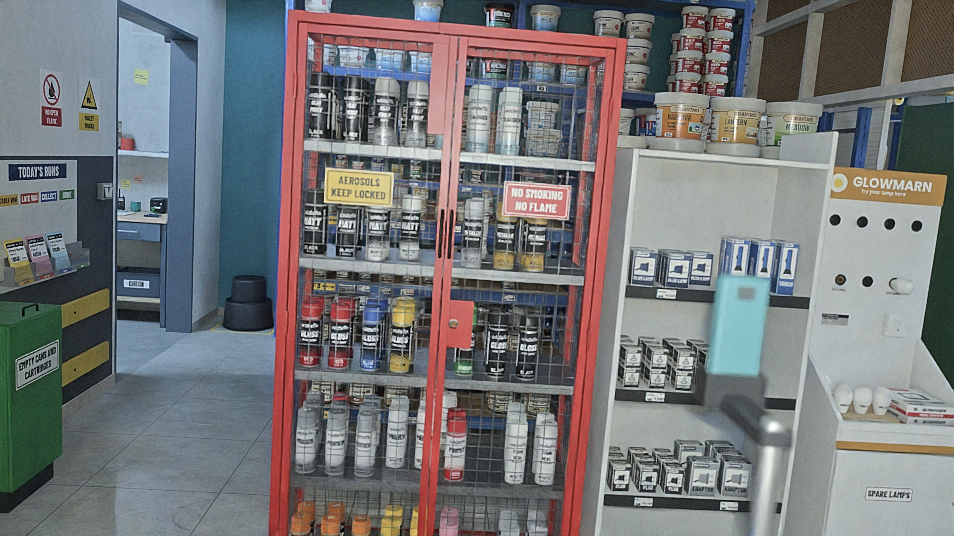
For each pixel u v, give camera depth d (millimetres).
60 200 3720
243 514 3074
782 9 5285
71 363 3921
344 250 2280
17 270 3284
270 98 6312
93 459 3480
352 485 2354
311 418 2362
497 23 5745
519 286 4163
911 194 2545
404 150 2215
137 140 6306
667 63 6436
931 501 2332
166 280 5798
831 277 2578
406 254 2374
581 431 2322
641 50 5800
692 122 3939
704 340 2695
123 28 6173
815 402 2445
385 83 2220
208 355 5301
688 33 5793
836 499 2314
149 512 3031
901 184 2537
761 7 5535
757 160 2260
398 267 2263
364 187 2189
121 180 6342
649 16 5773
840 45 4447
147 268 6266
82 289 4047
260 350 5531
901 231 2567
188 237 5760
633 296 2300
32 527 2848
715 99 4015
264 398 4495
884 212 2555
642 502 2397
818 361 2619
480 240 2310
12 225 3322
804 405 2516
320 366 2351
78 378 4070
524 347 2293
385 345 2523
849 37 4350
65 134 3759
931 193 2548
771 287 2395
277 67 6279
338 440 2370
